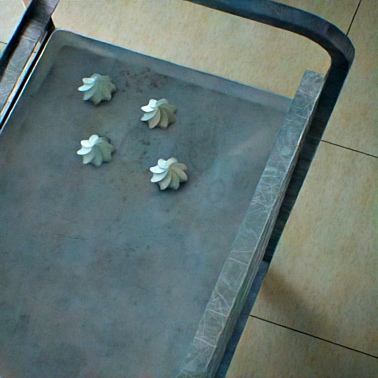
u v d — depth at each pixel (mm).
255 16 1059
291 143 1164
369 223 2569
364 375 2430
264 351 2454
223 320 1090
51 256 1232
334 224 2569
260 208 1136
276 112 1298
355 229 2564
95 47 1331
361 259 2535
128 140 1286
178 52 2754
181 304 1208
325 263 2532
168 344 1191
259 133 1287
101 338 1195
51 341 1194
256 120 1294
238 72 2729
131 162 1275
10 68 1204
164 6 2807
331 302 2496
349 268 2527
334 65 1113
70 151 1282
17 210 1254
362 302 2495
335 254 2541
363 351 2451
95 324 1201
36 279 1222
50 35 1326
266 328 2475
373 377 2428
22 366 1184
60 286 1218
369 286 2509
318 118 1295
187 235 1239
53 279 1222
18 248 1236
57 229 1245
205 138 1286
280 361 2445
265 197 1140
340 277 2519
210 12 2798
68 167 1274
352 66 2731
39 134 1291
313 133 1359
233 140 1284
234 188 1261
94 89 1283
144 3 2811
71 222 1248
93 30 2782
